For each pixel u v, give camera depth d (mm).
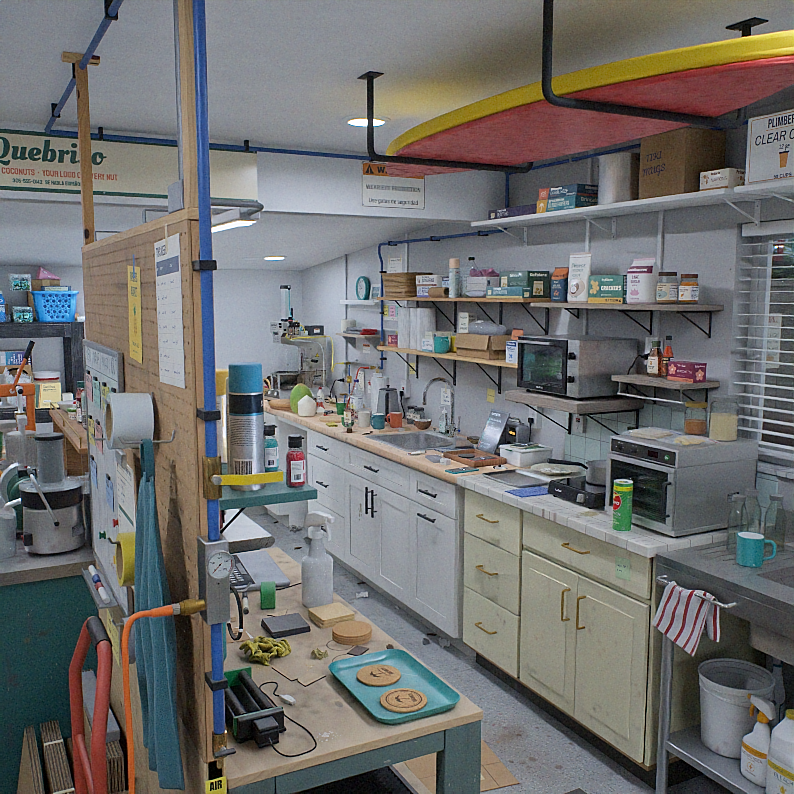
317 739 1636
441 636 4336
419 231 5357
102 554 2396
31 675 2635
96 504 2447
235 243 5601
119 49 2347
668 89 1811
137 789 2144
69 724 2708
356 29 2165
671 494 2869
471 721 1738
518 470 3971
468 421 4969
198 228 1352
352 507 5037
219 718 1422
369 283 6052
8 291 6190
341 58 2433
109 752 2141
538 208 3832
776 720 2943
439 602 4155
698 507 2927
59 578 2640
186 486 1456
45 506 2680
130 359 1868
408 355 5588
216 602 1384
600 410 3550
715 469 2944
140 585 1600
